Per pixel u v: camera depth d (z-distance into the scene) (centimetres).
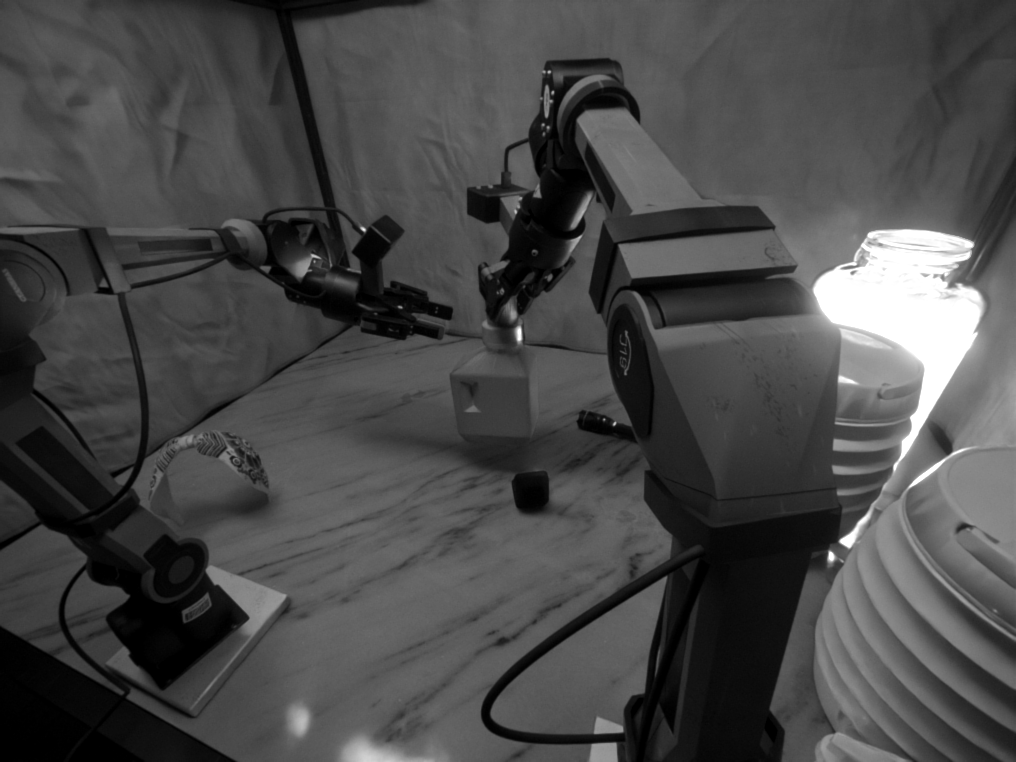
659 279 19.8
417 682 46.7
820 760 36.4
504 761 40.7
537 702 44.6
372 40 89.1
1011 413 61.3
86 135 66.7
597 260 23.4
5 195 59.7
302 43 94.4
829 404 17.9
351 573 58.2
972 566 27.8
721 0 69.0
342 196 111.0
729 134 77.0
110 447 76.0
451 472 74.0
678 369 17.6
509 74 84.3
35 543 64.7
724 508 17.1
